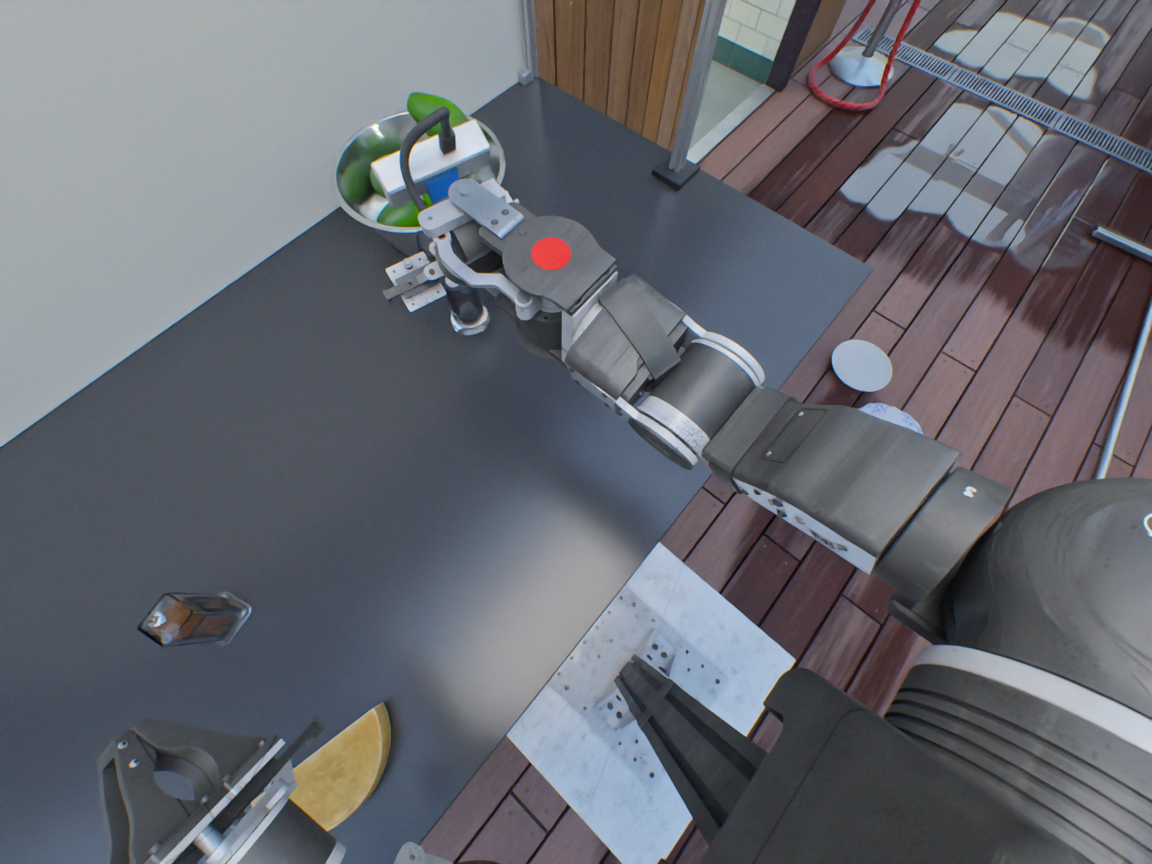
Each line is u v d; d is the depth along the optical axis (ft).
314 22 1.806
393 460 1.871
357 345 2.074
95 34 1.401
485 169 2.246
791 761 0.607
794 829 0.518
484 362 2.041
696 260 2.255
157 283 1.958
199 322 2.119
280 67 1.813
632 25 3.458
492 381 2.006
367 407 1.959
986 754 0.461
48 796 1.454
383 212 2.126
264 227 2.155
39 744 1.506
